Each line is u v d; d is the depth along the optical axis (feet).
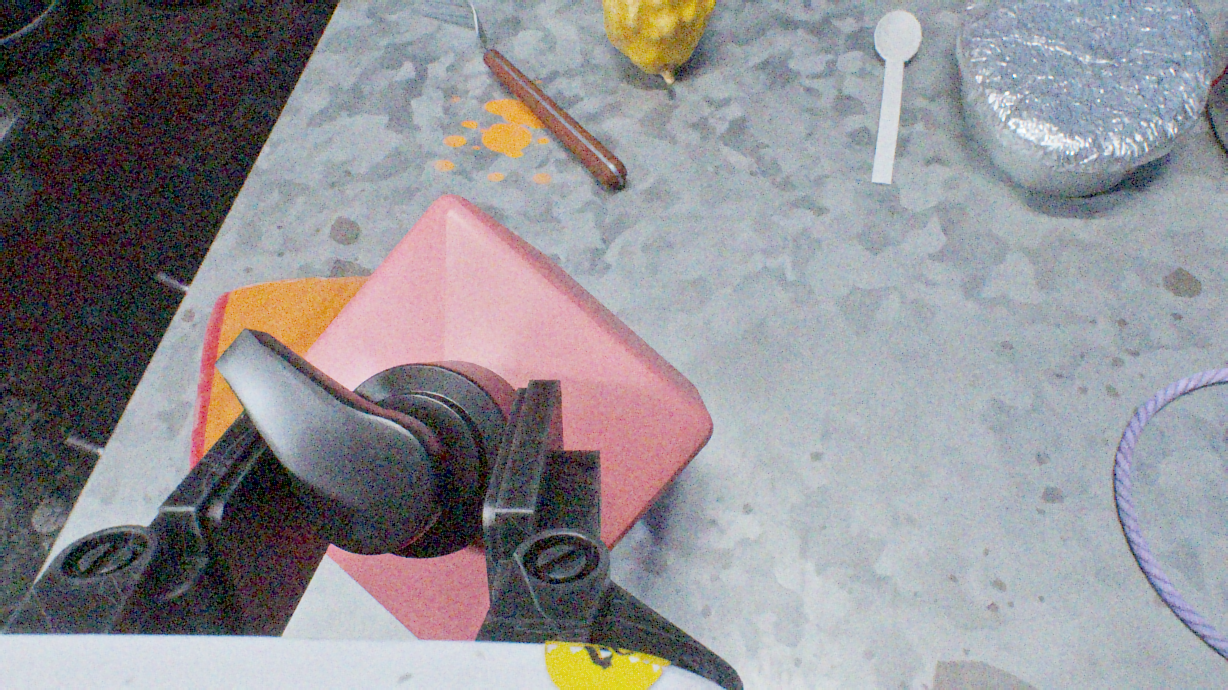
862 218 1.337
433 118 1.534
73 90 5.719
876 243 1.310
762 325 1.251
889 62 1.485
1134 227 1.286
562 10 1.660
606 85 1.541
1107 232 1.285
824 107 1.468
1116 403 1.142
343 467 0.398
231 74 5.669
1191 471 1.086
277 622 0.423
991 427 1.139
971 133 1.409
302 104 1.582
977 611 1.020
